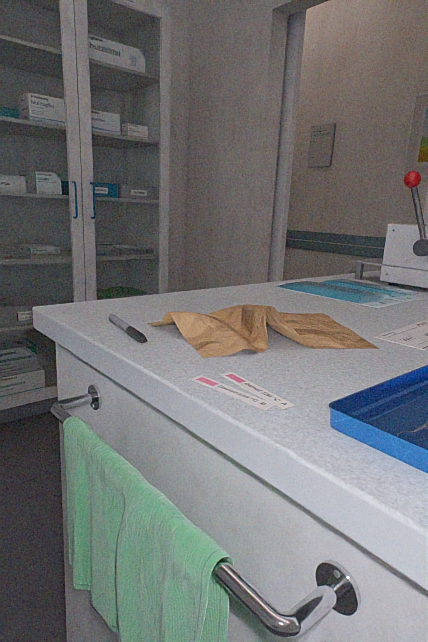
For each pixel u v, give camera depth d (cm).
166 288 257.9
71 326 66.3
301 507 38.4
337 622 37.1
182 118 292.2
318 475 32.5
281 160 258.3
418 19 308.9
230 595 48.2
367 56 338.7
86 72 204.0
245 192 263.4
